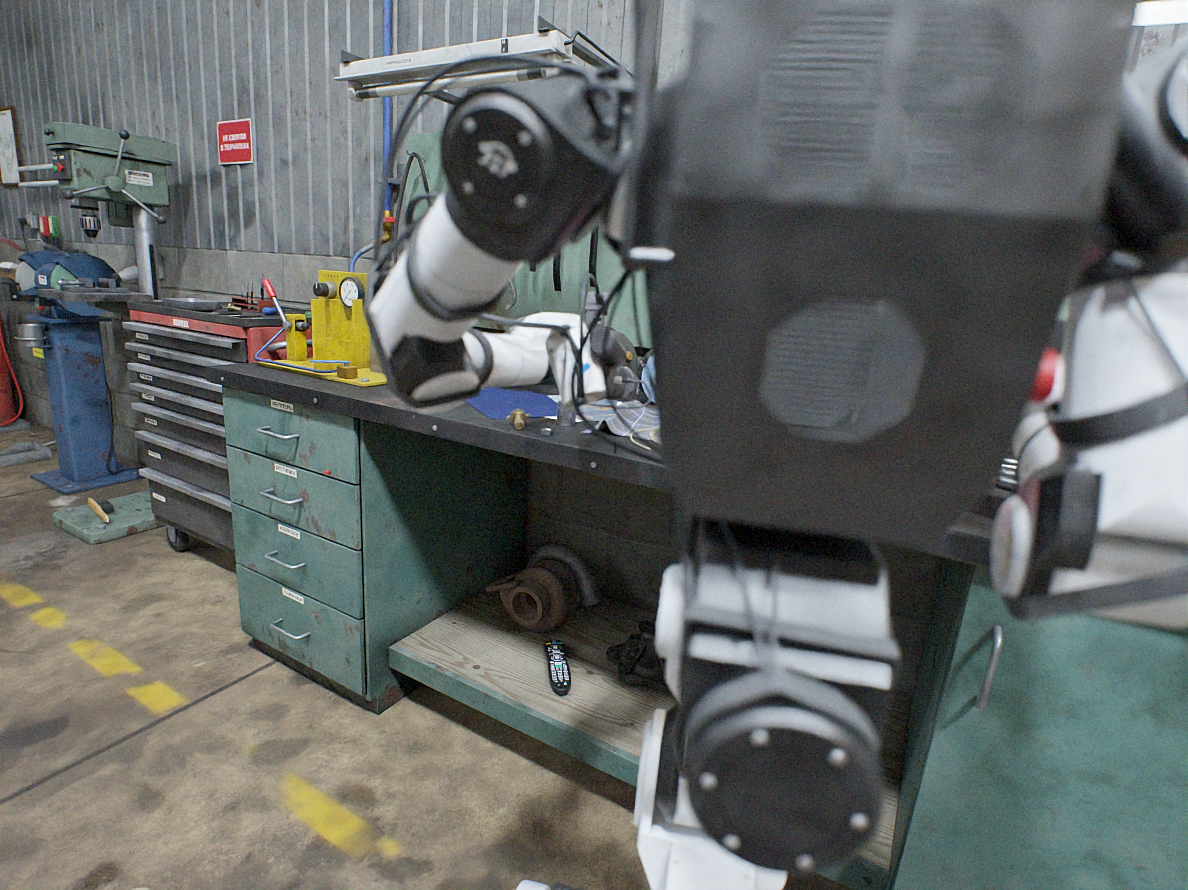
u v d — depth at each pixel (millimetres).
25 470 3268
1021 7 271
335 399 1438
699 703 392
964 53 279
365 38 2125
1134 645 788
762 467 377
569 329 854
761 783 357
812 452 366
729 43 297
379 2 2078
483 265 540
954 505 363
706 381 359
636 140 396
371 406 1382
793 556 432
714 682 404
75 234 3402
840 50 288
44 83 3276
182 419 2151
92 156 2353
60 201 3419
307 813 1360
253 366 1729
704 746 362
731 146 306
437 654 1653
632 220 407
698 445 379
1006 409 331
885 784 1310
